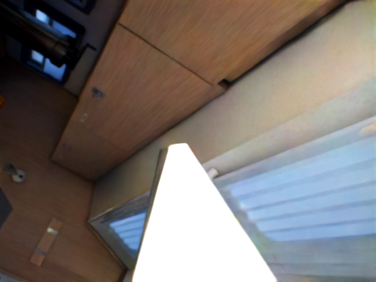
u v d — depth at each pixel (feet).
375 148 1.601
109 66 3.024
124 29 2.514
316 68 1.878
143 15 2.313
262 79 2.338
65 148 5.699
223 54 2.346
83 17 4.908
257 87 2.372
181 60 2.575
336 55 1.762
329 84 1.769
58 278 6.379
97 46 5.403
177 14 2.189
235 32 2.134
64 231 6.600
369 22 1.605
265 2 1.862
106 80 3.255
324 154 1.820
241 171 2.349
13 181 6.420
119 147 4.672
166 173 0.195
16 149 6.558
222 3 1.980
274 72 2.229
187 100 3.018
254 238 2.815
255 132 2.285
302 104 1.926
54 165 6.783
